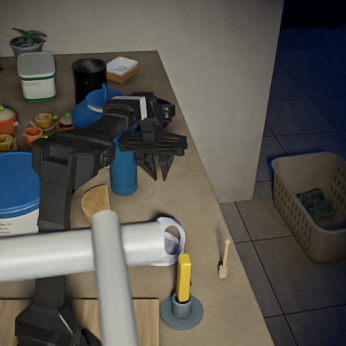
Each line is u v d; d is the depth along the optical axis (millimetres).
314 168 2732
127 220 1242
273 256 2407
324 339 2043
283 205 2571
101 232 164
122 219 1244
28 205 1020
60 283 759
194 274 1114
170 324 1000
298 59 4290
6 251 169
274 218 2628
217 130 2411
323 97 3754
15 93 1722
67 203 726
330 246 2287
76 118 1312
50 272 174
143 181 1371
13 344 930
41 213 731
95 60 1520
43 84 1649
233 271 1128
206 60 2177
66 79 1825
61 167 703
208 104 2313
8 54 1969
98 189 1289
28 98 1667
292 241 2497
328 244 2271
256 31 2147
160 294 1064
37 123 1527
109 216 171
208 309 1039
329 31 4881
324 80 3990
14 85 1767
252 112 2393
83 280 1082
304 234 2374
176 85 2218
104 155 758
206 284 1093
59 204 720
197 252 1169
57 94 1732
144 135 1084
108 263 153
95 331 964
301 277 2309
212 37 2119
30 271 171
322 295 2229
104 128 846
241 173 2607
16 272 170
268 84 2320
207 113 2341
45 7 1894
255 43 2180
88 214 1211
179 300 986
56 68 1893
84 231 178
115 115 909
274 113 3516
